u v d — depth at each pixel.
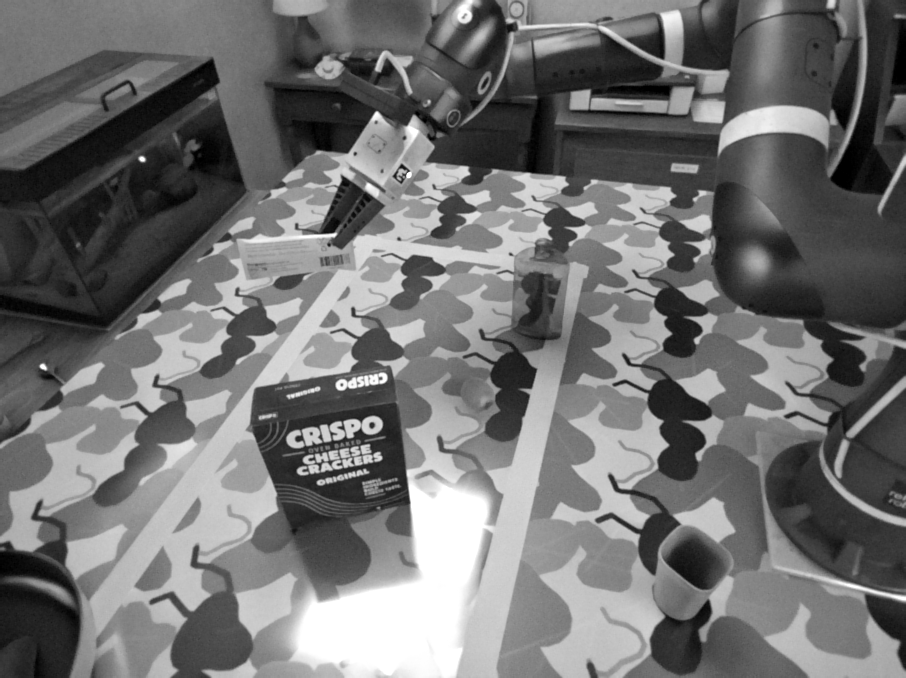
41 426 0.928
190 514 0.801
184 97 1.374
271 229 1.342
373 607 0.699
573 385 0.952
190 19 1.901
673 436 0.870
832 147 1.828
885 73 1.790
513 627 0.677
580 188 1.434
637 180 2.055
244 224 1.362
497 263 1.212
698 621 0.676
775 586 0.703
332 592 0.714
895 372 0.629
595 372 0.972
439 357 1.011
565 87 0.916
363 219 0.821
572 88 0.926
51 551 0.769
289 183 1.505
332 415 0.651
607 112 2.039
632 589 0.705
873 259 0.569
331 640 0.674
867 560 0.701
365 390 0.670
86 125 1.152
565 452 0.855
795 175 0.606
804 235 0.584
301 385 0.680
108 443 0.897
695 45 0.859
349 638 0.675
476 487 0.816
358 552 0.751
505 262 1.213
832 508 0.704
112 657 0.670
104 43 1.597
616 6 2.174
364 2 2.384
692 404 0.914
